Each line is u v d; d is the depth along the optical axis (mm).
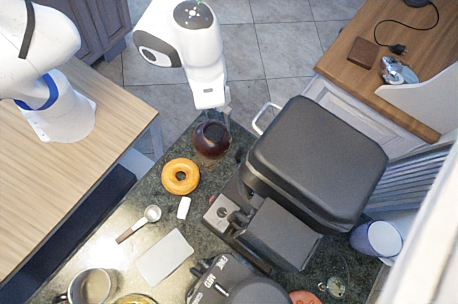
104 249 787
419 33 1263
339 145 581
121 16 1844
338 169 563
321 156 568
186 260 803
